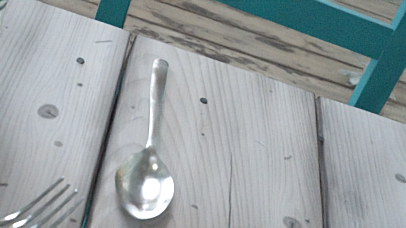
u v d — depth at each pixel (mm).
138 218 513
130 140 583
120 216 525
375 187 642
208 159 597
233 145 619
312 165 634
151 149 560
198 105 642
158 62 661
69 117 580
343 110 709
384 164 669
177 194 558
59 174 534
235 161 606
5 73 592
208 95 656
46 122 567
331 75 2250
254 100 673
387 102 2245
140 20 2130
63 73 614
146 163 559
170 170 574
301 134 660
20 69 601
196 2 2297
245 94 675
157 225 530
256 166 610
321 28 1109
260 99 677
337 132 681
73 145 559
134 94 624
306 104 695
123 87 628
